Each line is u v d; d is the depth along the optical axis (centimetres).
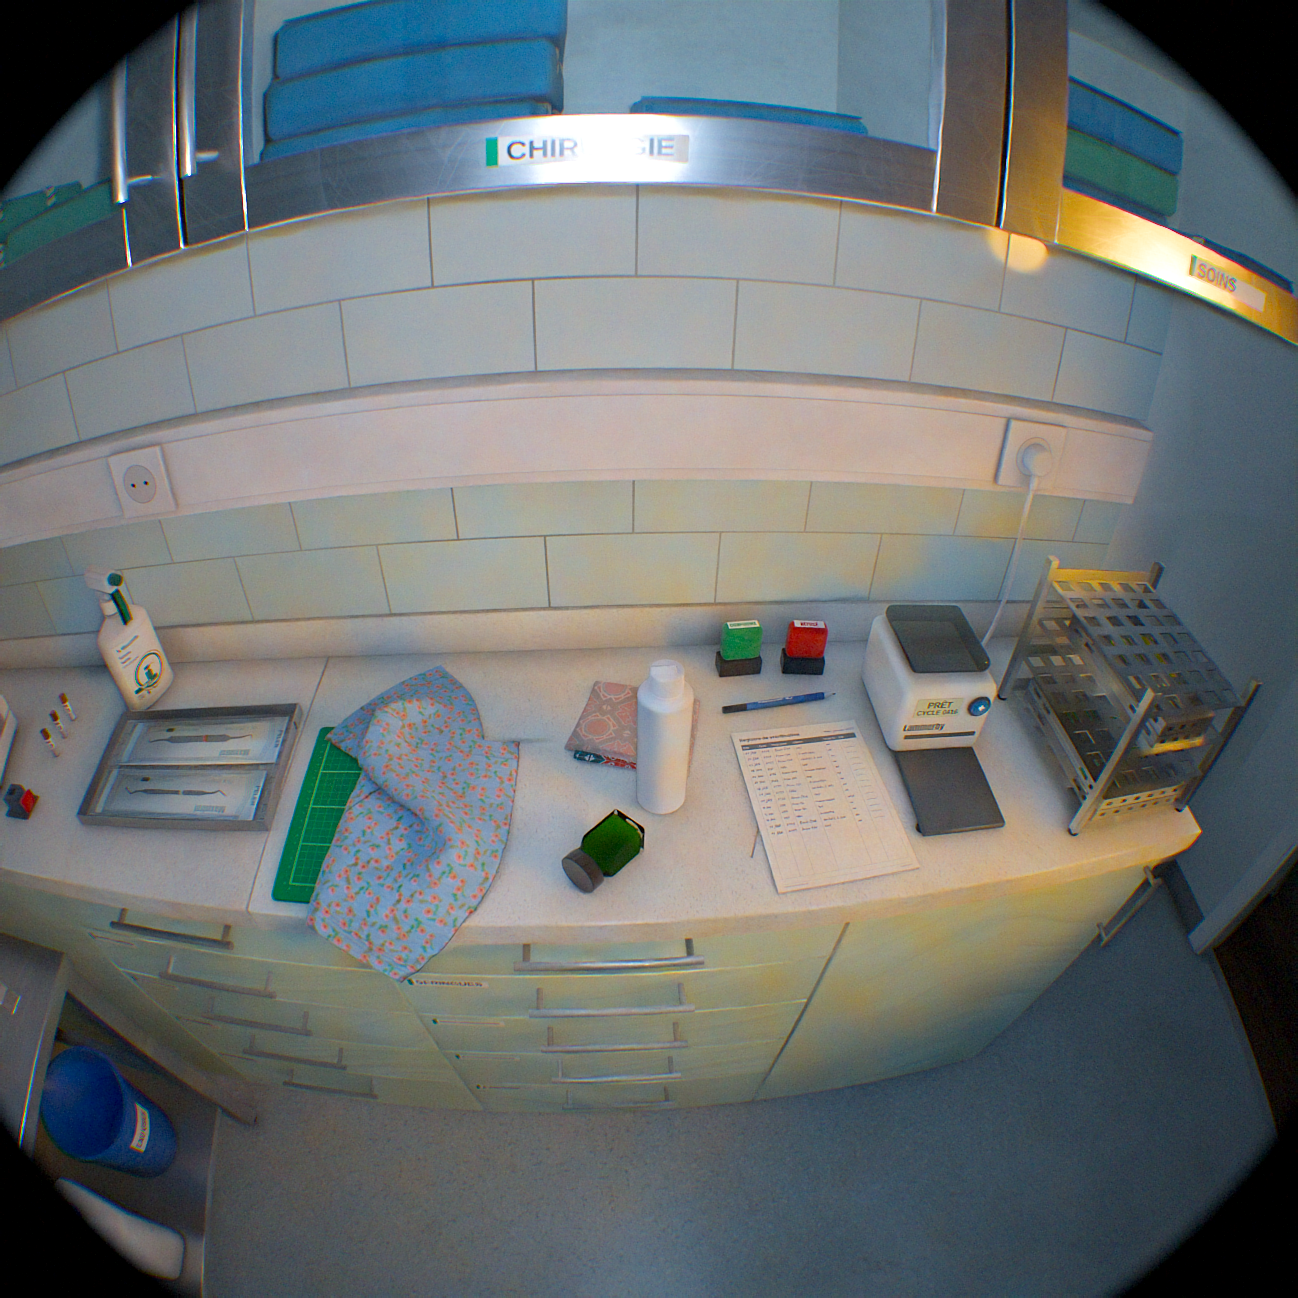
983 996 93.3
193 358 62.2
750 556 85.0
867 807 71.6
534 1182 109.1
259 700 82.3
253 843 65.5
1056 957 88.3
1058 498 81.5
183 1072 89.6
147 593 80.4
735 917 62.3
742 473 73.7
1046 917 77.8
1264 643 103.5
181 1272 66.9
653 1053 92.1
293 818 68.1
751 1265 95.0
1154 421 74.6
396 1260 91.4
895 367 70.5
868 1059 106.0
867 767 75.9
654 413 68.8
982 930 76.8
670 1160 114.0
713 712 82.8
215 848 64.4
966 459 73.4
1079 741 69.5
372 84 30.2
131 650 75.0
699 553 84.3
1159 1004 128.8
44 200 37.0
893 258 62.5
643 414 68.8
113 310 56.1
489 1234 99.0
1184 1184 88.2
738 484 78.9
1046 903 75.0
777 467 73.4
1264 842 119.0
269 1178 100.2
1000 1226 94.2
